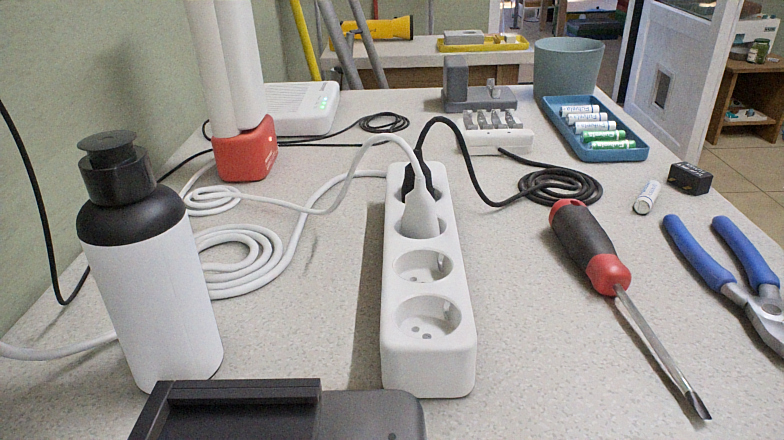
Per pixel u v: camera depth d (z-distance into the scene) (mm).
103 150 255
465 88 732
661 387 312
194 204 517
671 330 353
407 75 1437
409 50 1411
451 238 384
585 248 400
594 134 618
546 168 580
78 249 470
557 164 588
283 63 1306
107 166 257
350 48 1250
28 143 411
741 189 2301
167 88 657
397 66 1377
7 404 318
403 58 1367
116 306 284
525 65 4249
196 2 484
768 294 363
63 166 452
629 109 3101
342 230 480
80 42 481
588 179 536
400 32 1494
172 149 667
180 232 283
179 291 291
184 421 244
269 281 413
